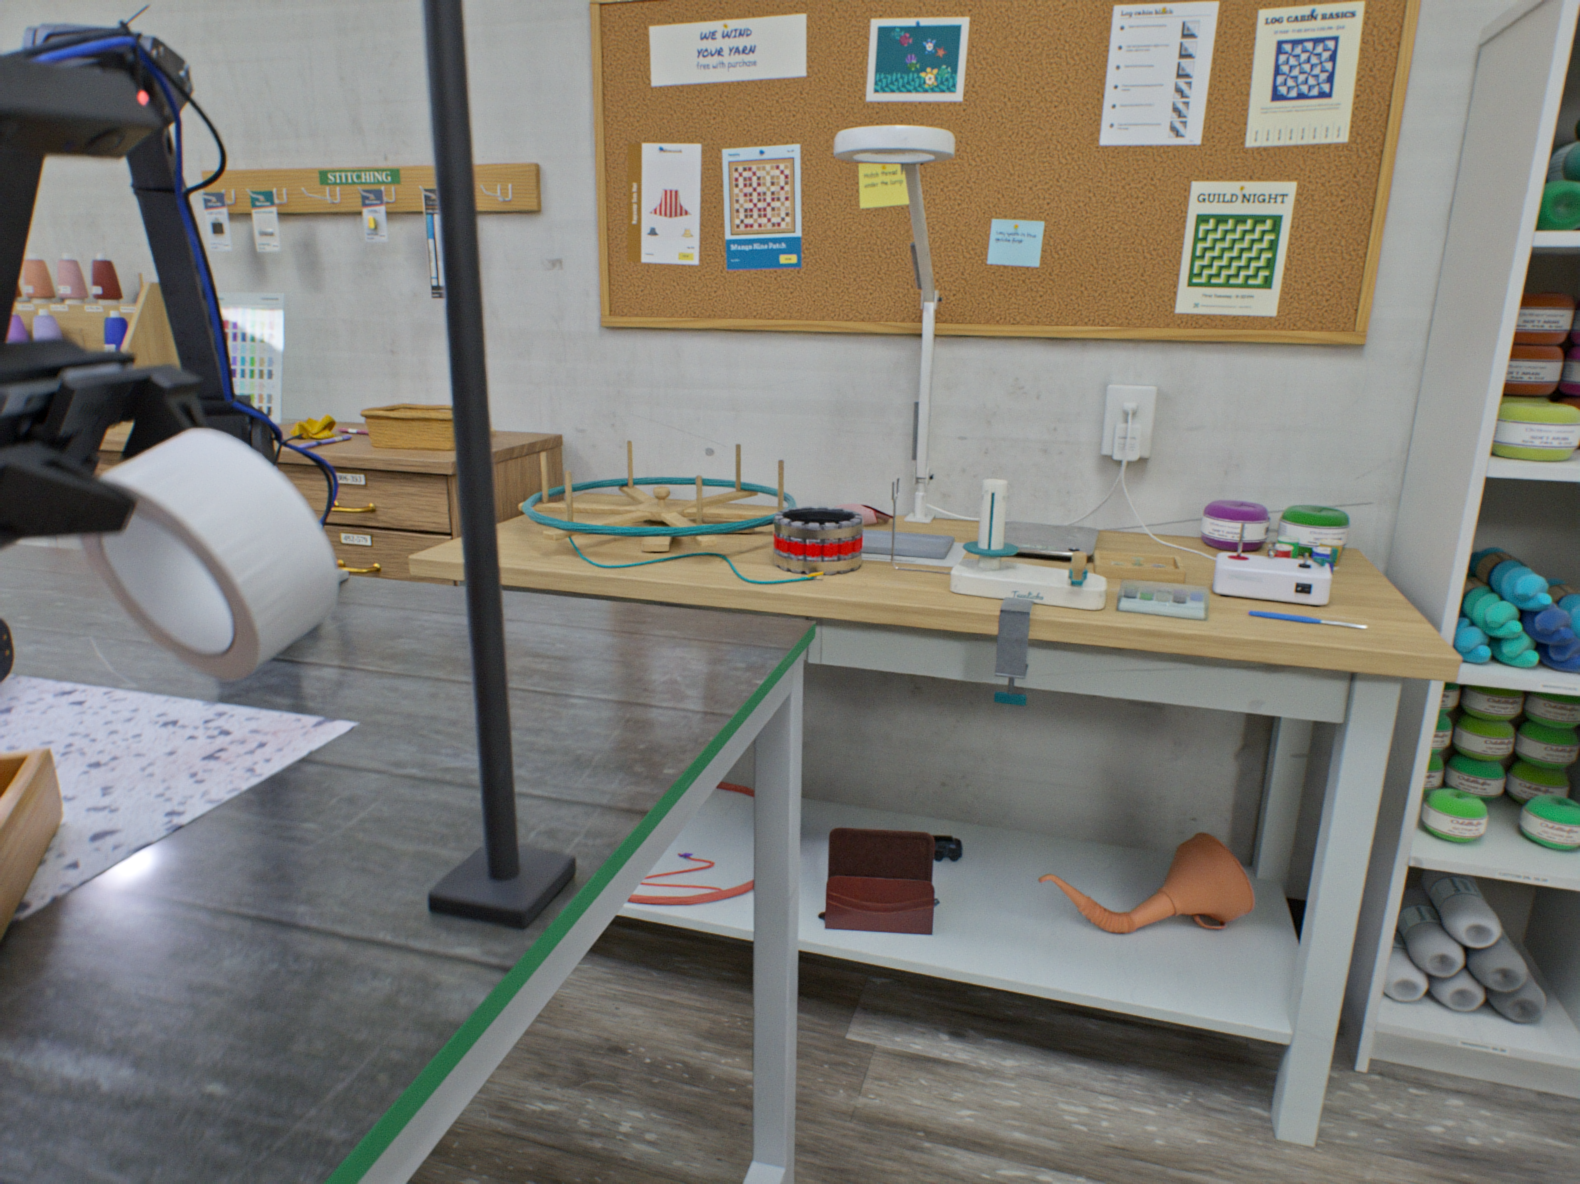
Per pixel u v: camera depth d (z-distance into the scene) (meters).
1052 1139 1.566
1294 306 1.745
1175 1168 1.516
